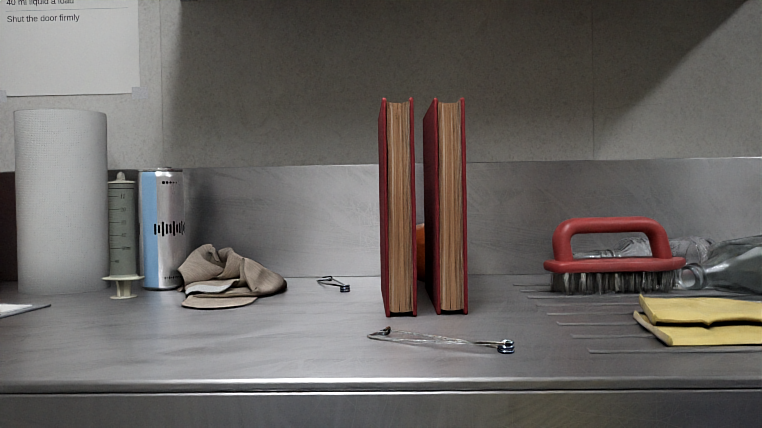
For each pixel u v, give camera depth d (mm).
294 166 1025
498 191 1014
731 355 504
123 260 840
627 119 1018
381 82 1031
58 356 540
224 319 689
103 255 934
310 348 552
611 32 1016
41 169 885
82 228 904
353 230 1024
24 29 1048
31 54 1049
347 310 729
